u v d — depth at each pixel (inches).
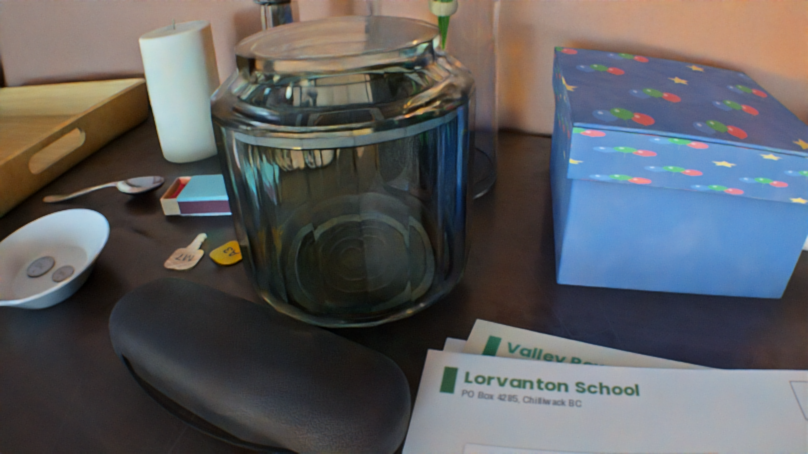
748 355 8.95
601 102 10.16
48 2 23.98
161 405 7.53
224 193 14.37
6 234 14.19
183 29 16.05
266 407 7.11
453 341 10.05
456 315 10.73
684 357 9.19
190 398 7.69
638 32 15.67
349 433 6.82
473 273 11.89
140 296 9.13
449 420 8.36
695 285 10.62
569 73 11.92
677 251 10.28
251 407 7.16
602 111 9.70
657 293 10.89
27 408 8.37
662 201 9.76
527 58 17.67
